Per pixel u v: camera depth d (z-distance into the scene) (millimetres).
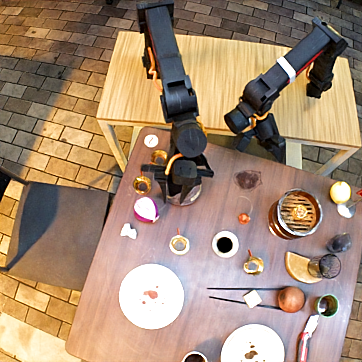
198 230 930
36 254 1161
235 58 1140
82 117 1886
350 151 1084
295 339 832
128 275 865
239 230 932
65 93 1944
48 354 1444
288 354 818
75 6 2212
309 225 901
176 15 2177
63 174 1765
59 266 1150
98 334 826
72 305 1539
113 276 881
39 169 1774
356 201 894
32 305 1526
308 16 2229
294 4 2269
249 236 927
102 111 1055
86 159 1798
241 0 2254
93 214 1219
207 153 1009
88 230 1198
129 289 860
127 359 806
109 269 887
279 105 1078
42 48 2067
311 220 861
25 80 1975
